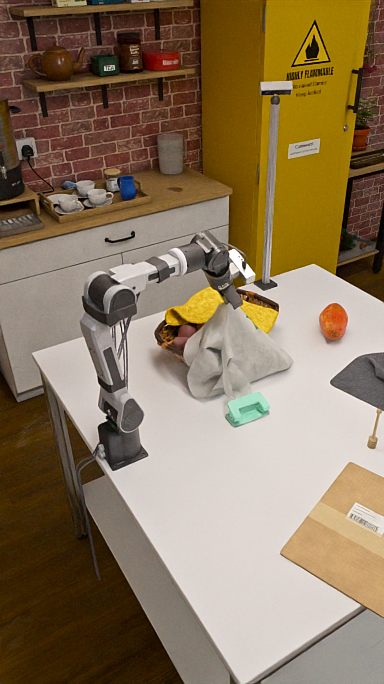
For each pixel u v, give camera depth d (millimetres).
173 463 1272
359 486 1201
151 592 1650
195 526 1129
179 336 1601
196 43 2804
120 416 1188
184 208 2642
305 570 1043
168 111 2893
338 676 1448
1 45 2363
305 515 1146
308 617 969
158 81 2786
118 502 1928
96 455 1299
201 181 2804
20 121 2541
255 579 1030
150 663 1709
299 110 2662
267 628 955
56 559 2014
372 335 1687
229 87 2702
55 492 2269
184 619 1581
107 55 2542
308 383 1502
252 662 909
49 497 2249
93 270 2540
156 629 1559
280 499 1182
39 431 2568
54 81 2411
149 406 1437
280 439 1329
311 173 2886
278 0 2344
